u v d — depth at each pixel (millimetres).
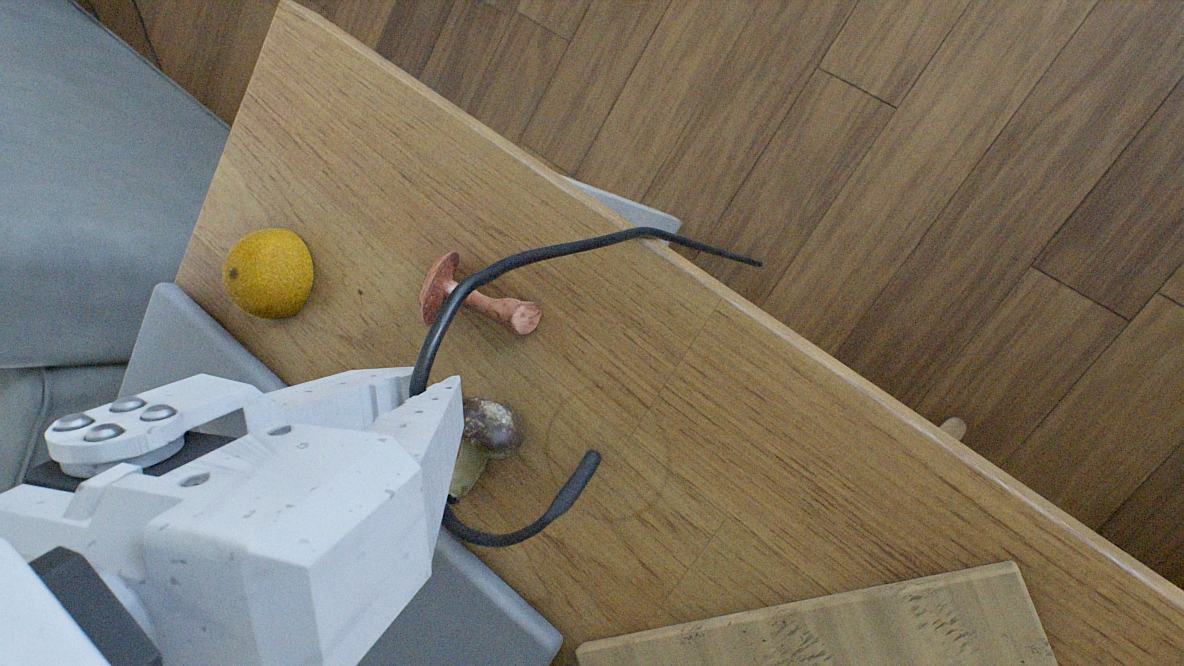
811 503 273
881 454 260
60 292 753
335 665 108
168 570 100
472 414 308
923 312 923
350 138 364
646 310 298
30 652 78
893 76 920
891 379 945
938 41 895
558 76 1136
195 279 426
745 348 280
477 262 334
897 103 920
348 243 369
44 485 122
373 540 116
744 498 284
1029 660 235
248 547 96
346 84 363
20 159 822
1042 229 859
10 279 707
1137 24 805
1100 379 843
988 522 246
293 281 372
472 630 330
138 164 987
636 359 301
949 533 252
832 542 270
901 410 260
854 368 965
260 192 396
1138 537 837
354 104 361
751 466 282
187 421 134
